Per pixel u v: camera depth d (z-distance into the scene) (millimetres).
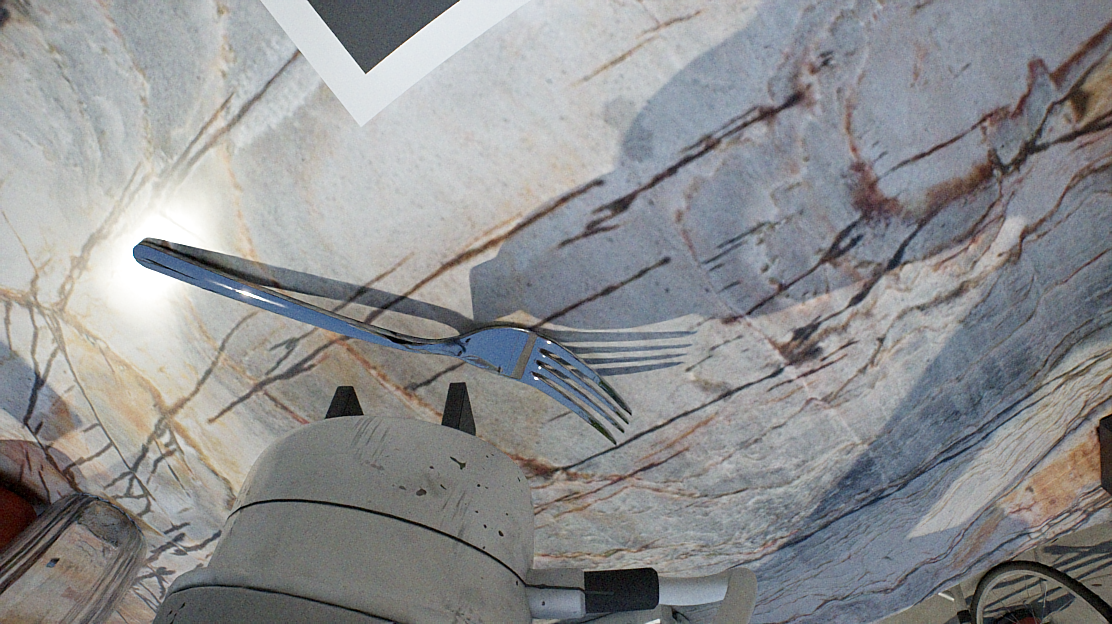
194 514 254
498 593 98
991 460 233
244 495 111
